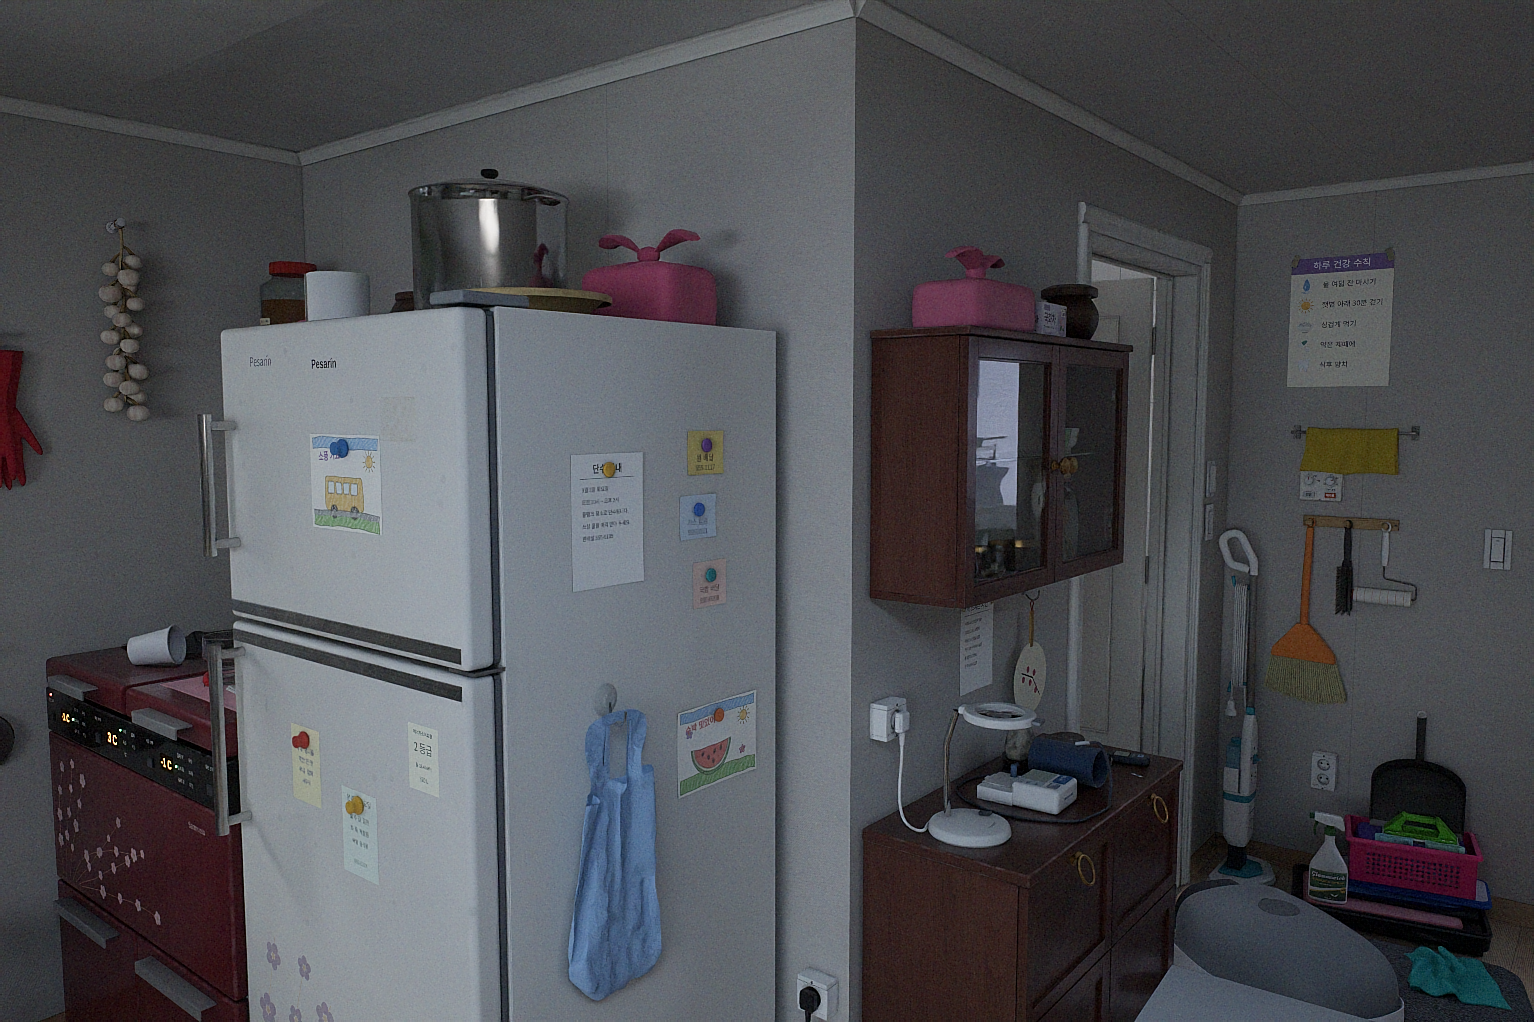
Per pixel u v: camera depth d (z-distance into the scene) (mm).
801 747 2126
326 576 1755
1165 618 3574
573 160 2418
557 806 1678
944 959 1995
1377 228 3480
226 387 1923
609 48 2210
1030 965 1906
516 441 1580
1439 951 3121
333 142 2964
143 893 2355
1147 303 3500
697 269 1989
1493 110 2668
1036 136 2518
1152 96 2549
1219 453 3730
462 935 1585
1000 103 2374
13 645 2633
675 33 2122
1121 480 2488
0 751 2576
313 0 1950
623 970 1761
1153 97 2557
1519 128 2839
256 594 1905
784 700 2145
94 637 2771
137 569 2842
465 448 1515
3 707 2624
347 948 1792
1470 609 3392
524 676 1614
